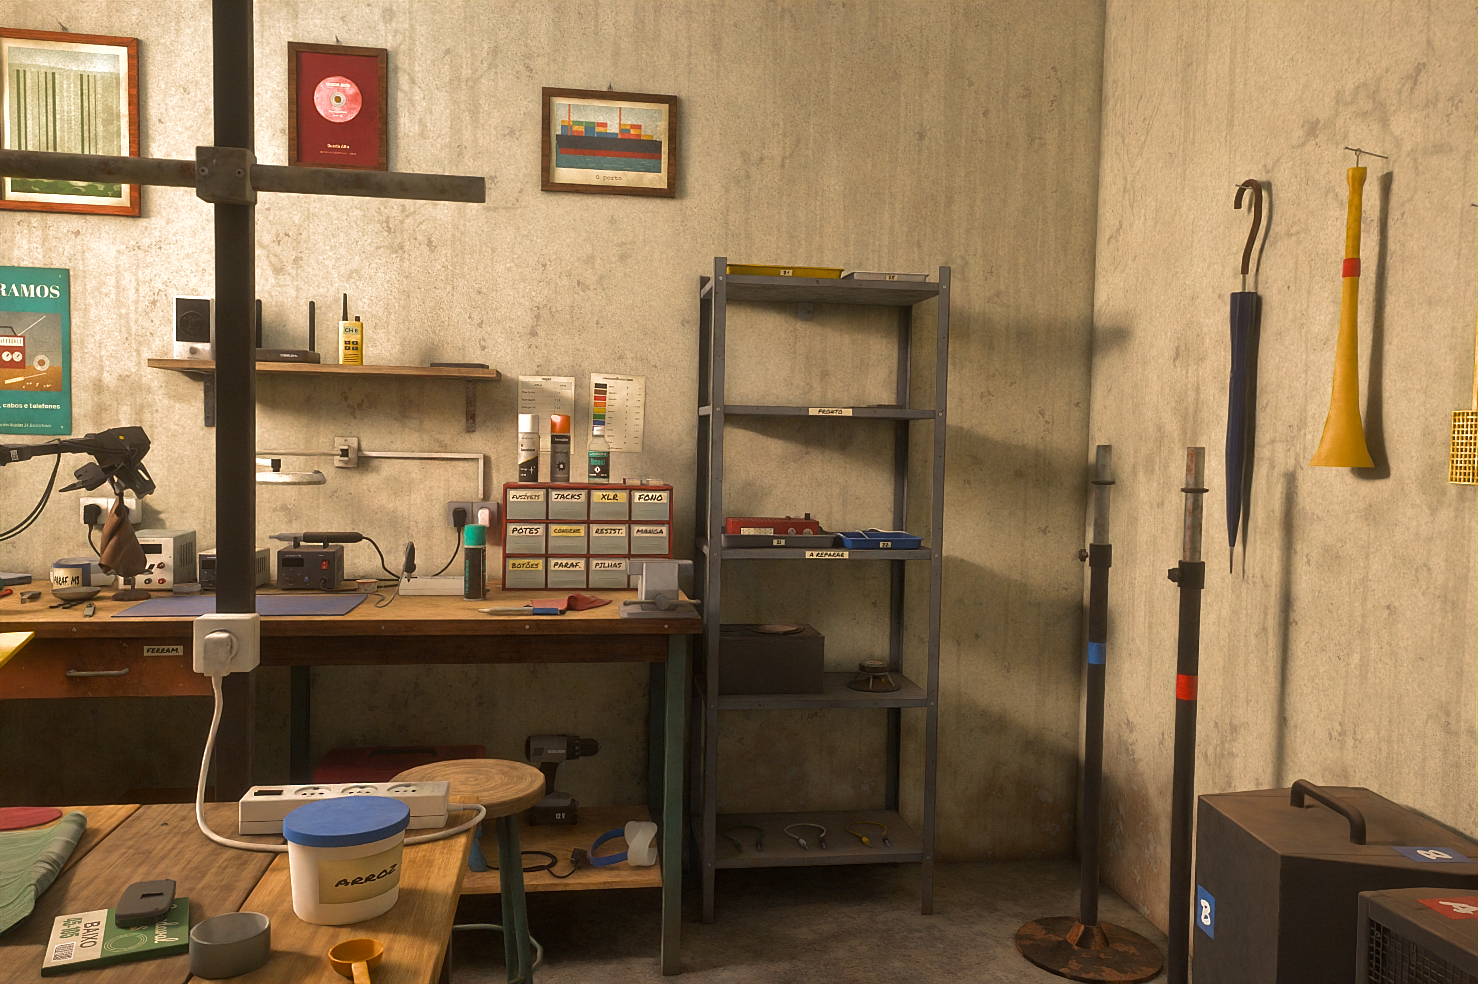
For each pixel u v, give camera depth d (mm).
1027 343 3235
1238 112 2570
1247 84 2538
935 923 2858
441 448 3020
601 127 3030
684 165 3073
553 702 3095
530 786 2140
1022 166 3206
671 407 3100
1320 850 1700
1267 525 2438
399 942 1021
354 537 2844
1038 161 3212
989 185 3195
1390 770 2072
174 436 2924
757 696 2870
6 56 2821
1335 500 2225
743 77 3083
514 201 3014
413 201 2978
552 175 3019
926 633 3235
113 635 2309
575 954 2649
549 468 3062
